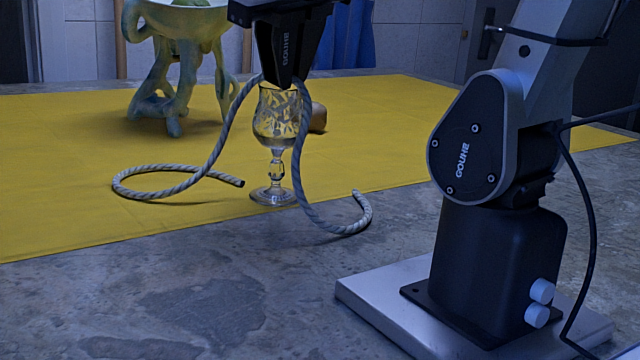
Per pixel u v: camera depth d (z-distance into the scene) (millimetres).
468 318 443
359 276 500
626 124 2472
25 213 601
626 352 464
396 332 438
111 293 477
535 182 424
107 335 426
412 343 426
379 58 1865
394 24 1857
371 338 447
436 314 448
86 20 1320
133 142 844
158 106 882
